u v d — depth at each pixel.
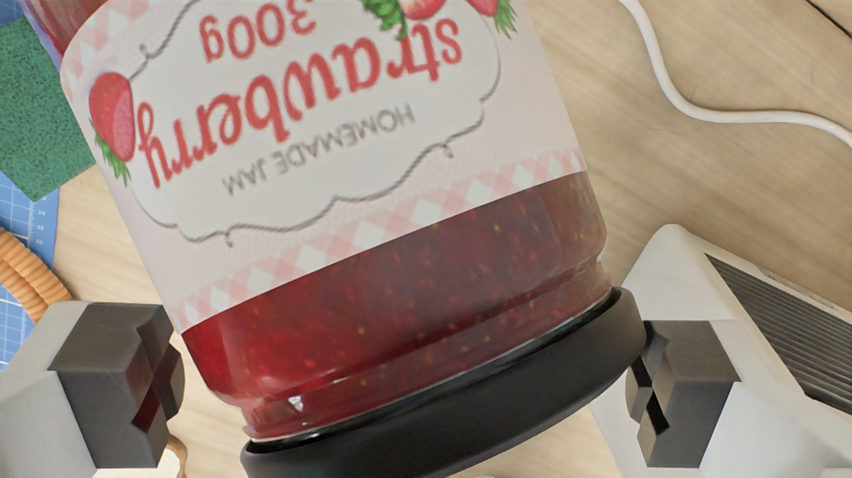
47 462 0.084
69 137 0.359
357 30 0.072
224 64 0.070
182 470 0.518
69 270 0.432
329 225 0.074
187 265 0.080
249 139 0.072
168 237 0.080
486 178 0.078
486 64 0.079
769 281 0.441
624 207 0.449
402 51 0.074
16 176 0.365
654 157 0.433
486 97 0.079
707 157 0.437
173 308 0.087
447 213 0.076
